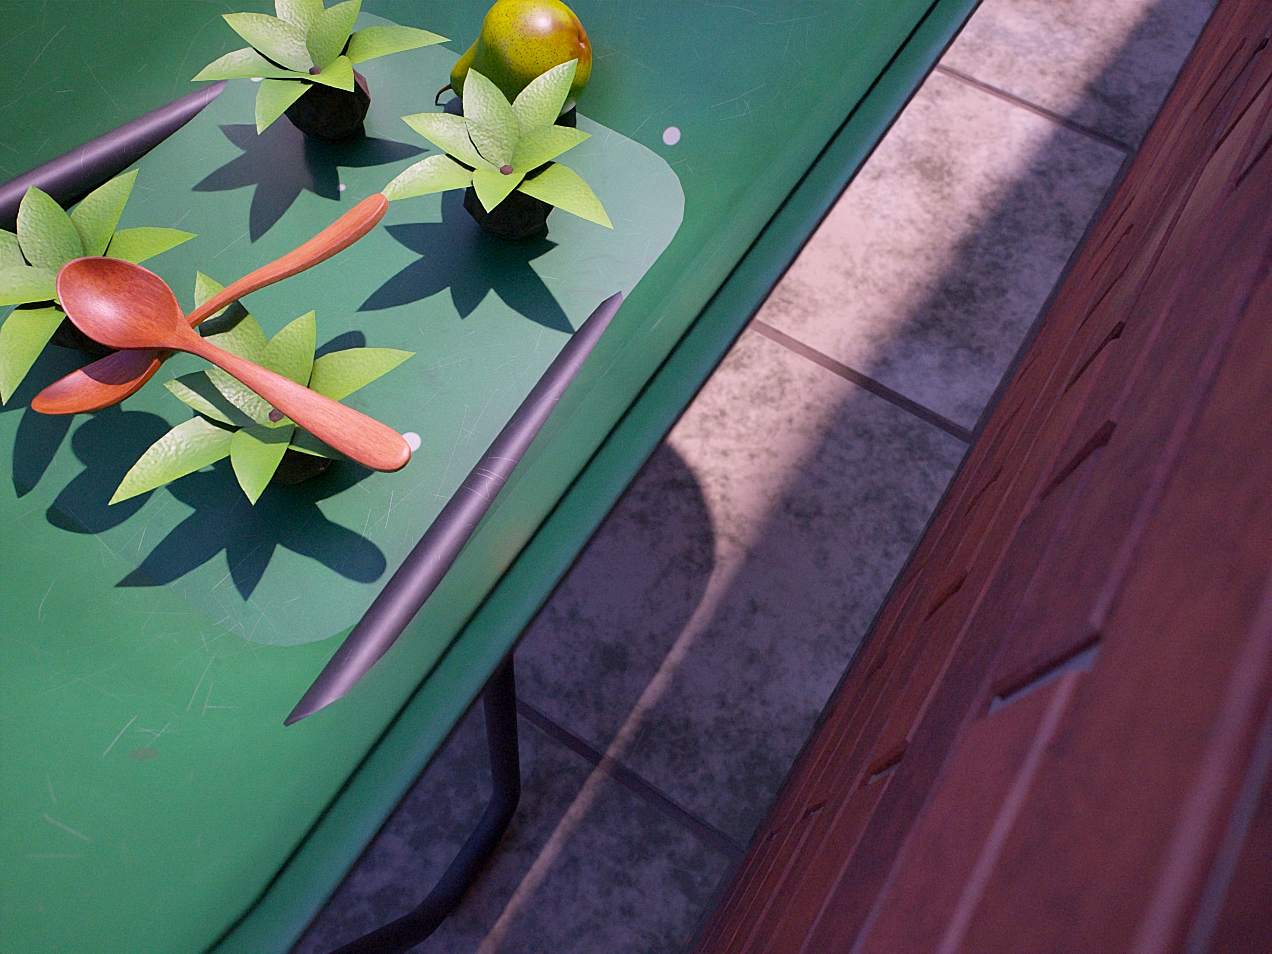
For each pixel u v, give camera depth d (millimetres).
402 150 613
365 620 435
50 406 448
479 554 353
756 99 588
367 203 490
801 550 851
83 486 506
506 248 579
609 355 518
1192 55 1100
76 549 482
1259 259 252
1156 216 522
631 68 619
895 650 551
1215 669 135
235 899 220
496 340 550
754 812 752
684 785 761
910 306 971
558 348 548
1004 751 214
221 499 504
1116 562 215
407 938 629
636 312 537
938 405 920
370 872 730
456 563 446
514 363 543
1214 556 160
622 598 829
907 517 866
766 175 488
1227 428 192
